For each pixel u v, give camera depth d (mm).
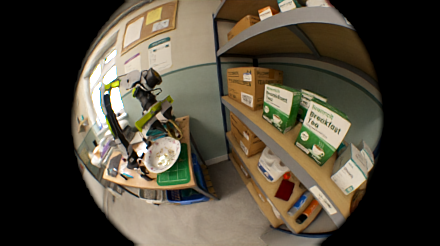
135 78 132
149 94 194
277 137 275
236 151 721
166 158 316
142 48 260
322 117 121
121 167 165
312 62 239
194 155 877
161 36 294
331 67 132
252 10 223
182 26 320
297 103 232
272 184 407
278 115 292
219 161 1201
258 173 508
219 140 1016
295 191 295
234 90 589
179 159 327
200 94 696
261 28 135
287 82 492
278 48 326
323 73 202
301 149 200
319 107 126
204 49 516
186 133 498
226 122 905
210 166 1137
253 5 161
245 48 432
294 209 167
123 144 183
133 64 285
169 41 358
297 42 166
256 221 381
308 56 234
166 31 286
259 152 657
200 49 505
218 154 1134
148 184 177
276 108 294
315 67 236
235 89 572
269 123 353
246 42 315
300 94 220
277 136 279
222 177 975
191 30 376
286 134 279
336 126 81
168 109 264
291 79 448
